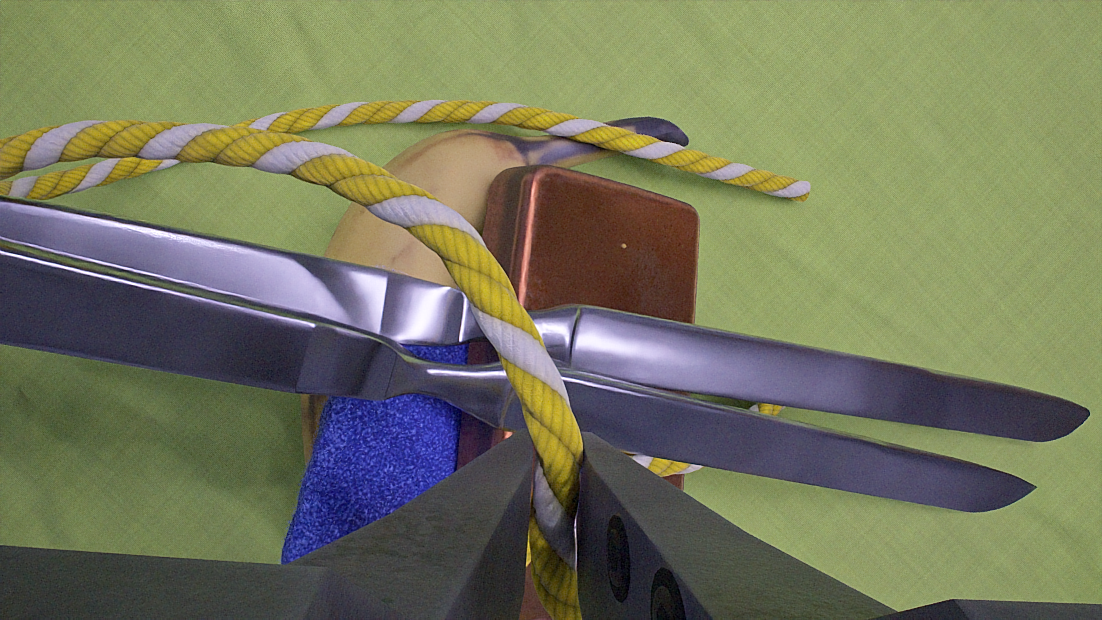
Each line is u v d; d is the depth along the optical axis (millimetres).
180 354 130
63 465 213
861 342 220
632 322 168
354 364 142
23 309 120
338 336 140
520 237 165
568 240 170
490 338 93
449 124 211
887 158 216
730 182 204
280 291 141
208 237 137
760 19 213
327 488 160
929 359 221
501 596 71
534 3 210
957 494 211
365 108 204
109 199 209
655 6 211
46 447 213
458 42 210
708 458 178
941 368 221
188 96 208
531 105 212
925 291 219
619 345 167
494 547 64
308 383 140
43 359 211
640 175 214
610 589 75
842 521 223
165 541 216
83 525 215
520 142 197
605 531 77
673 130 199
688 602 53
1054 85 217
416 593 50
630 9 211
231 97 208
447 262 95
